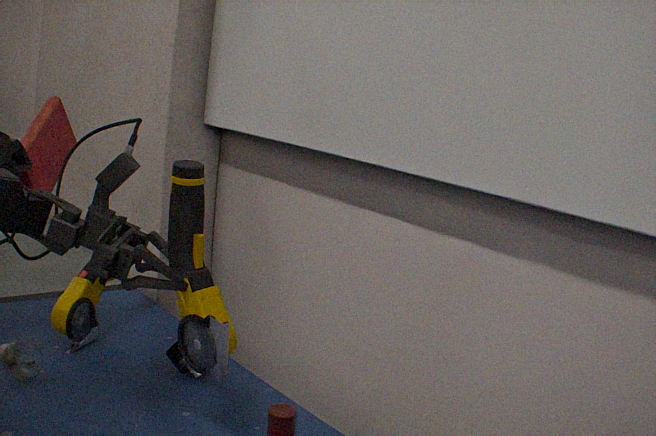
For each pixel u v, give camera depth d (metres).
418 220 0.905
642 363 0.684
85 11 1.457
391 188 0.937
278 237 1.131
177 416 0.824
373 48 0.886
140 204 1.249
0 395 0.779
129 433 0.761
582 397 0.737
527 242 0.784
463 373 0.861
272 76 1.048
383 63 0.874
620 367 0.703
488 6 0.751
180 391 0.892
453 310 0.869
